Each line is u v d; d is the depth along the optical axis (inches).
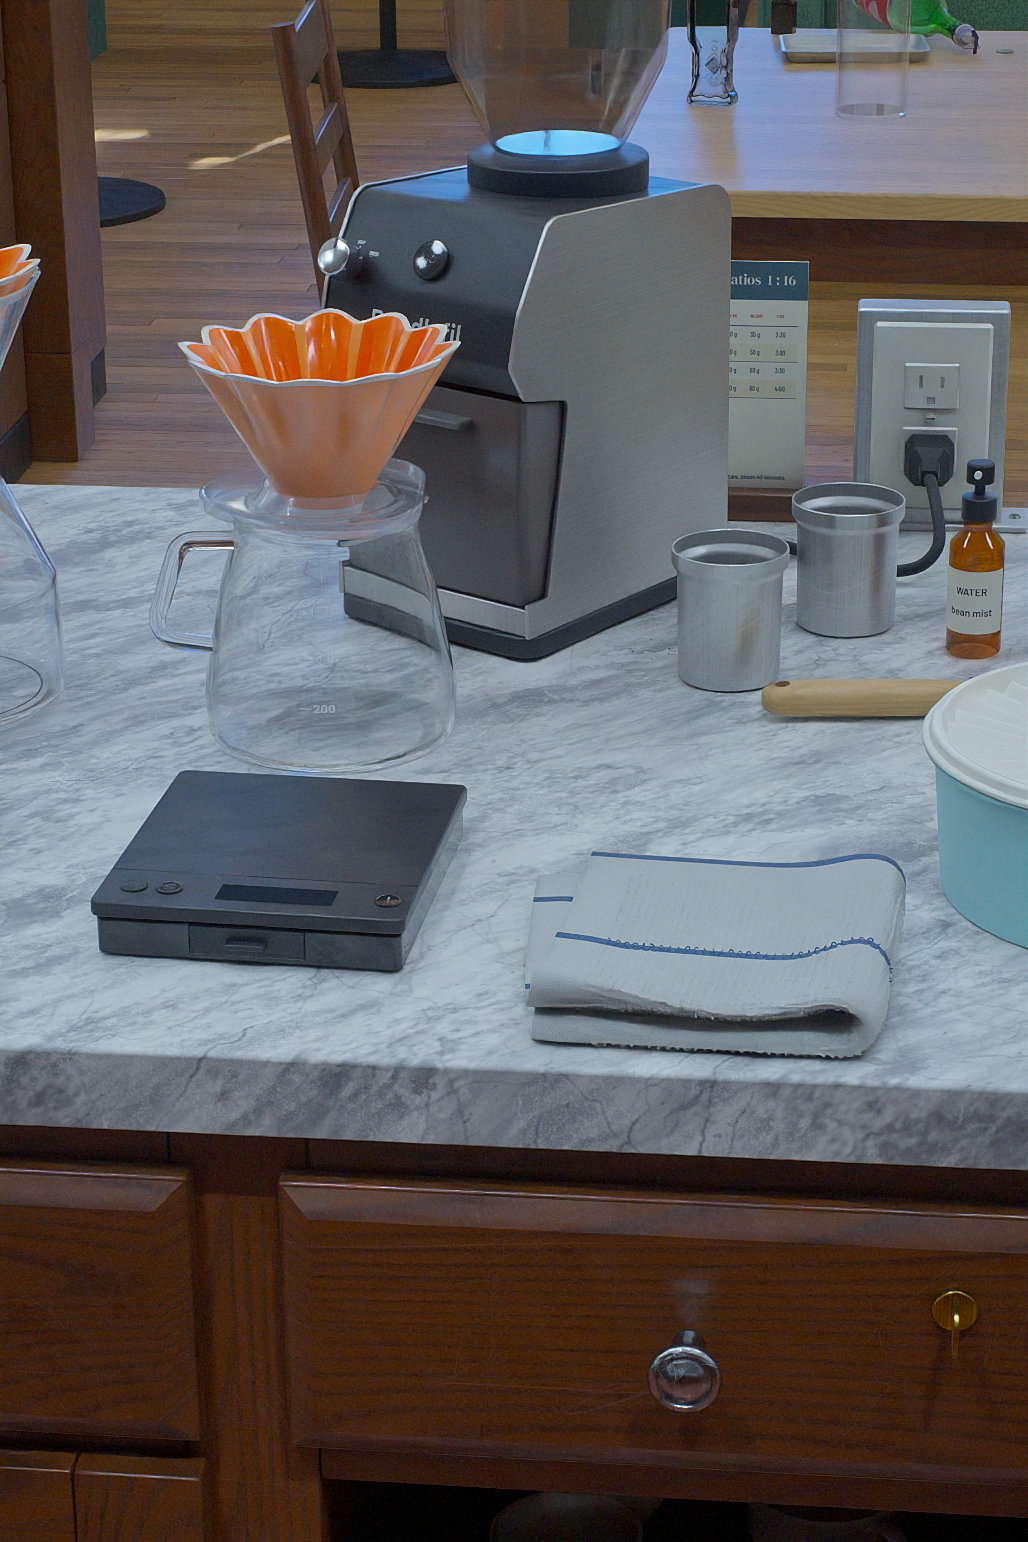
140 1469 56.95
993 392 77.22
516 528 69.33
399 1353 55.26
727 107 163.48
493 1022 54.37
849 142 155.10
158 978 56.07
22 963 56.68
